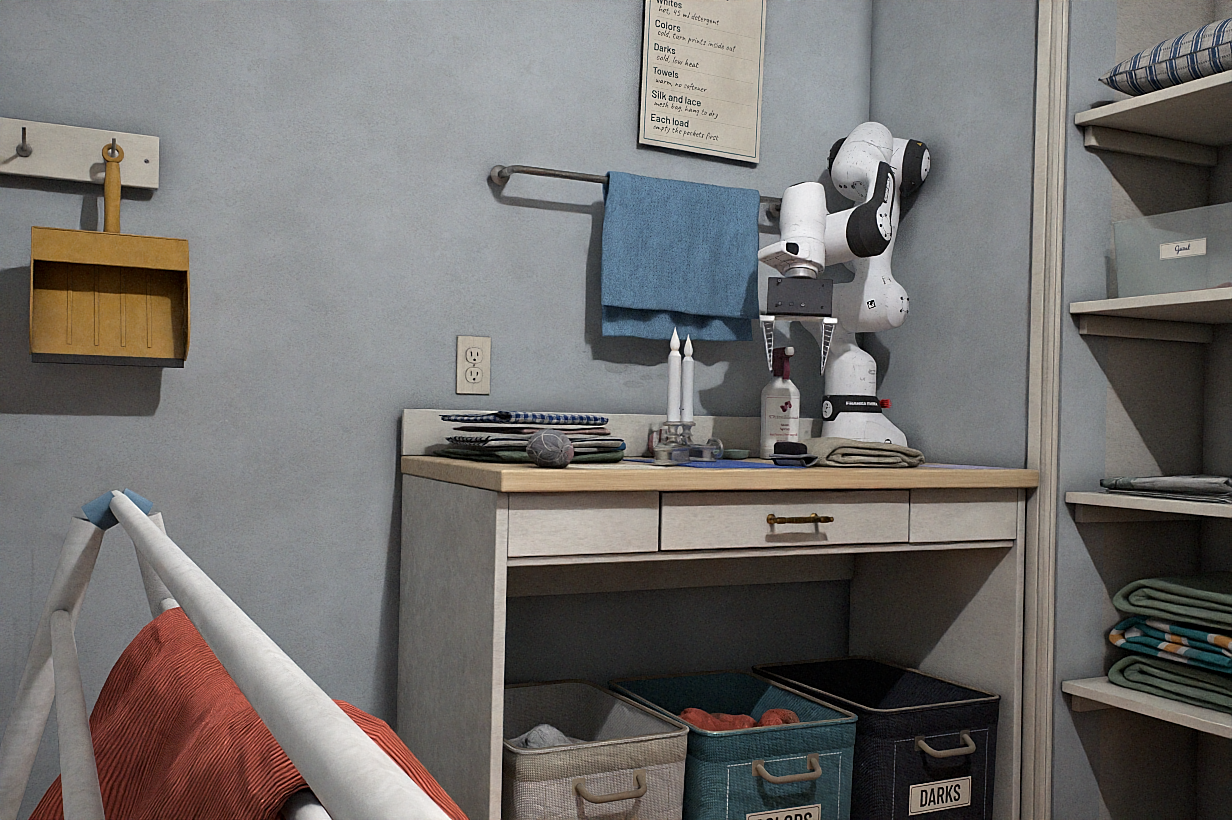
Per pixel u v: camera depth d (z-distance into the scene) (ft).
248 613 7.010
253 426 7.013
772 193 8.675
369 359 7.324
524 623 7.812
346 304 7.257
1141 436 7.636
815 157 8.847
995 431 7.808
